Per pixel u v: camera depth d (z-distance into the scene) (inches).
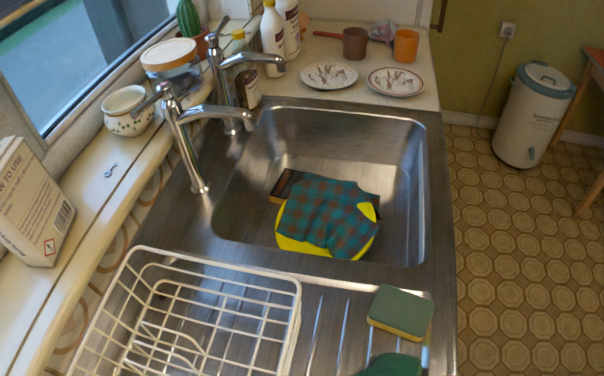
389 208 34.96
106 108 23.43
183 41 27.92
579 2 57.48
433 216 25.93
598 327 49.21
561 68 69.94
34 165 15.74
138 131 24.02
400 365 17.46
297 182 35.48
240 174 31.61
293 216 33.74
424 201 28.74
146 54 26.80
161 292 21.72
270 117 37.03
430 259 23.41
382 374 17.45
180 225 26.31
